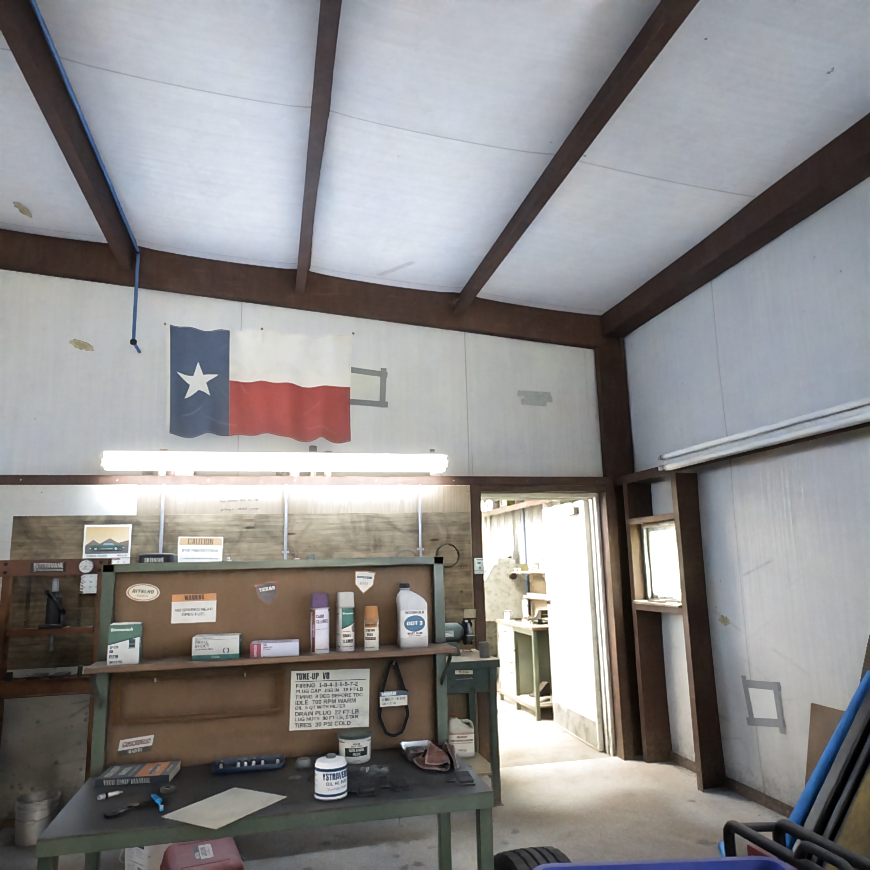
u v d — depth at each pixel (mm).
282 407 5302
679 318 5280
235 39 3113
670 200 4200
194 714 2348
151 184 4344
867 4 2729
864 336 3615
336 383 5446
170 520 4883
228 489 5012
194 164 4083
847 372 3723
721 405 4769
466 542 5344
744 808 4250
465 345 5860
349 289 5600
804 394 4028
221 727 2378
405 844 3839
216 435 5260
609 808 4310
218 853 3181
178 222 4802
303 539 5068
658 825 4017
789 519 4130
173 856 3167
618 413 5954
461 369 5809
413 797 1965
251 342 5367
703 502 4955
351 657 2337
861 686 3283
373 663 2531
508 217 4562
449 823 2464
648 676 5358
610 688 5526
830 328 3836
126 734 2308
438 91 3363
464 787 2040
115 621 2362
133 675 2345
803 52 2983
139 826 1797
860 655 3613
